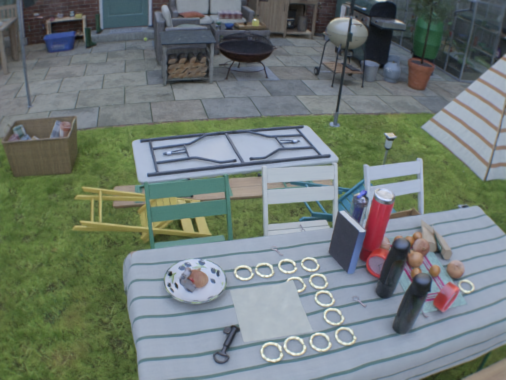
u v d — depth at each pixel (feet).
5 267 8.304
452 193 12.032
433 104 18.433
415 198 11.704
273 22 25.161
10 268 8.281
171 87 17.550
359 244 5.209
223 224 10.207
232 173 12.001
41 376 6.294
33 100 16.006
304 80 19.321
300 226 7.936
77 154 12.498
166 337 4.468
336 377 4.230
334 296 5.147
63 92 16.740
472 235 6.310
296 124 15.168
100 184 11.187
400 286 5.327
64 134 11.518
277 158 12.739
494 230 6.434
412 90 19.760
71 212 10.044
